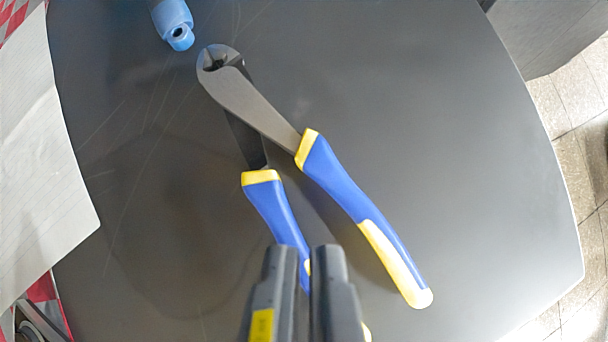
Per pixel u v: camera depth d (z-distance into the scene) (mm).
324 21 187
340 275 80
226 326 154
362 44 182
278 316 65
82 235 166
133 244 165
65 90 190
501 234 155
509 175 162
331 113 174
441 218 160
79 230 167
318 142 149
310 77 179
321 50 183
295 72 180
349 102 175
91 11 205
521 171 162
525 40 529
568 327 831
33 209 171
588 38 626
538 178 160
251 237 163
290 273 82
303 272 138
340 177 146
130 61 190
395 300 153
